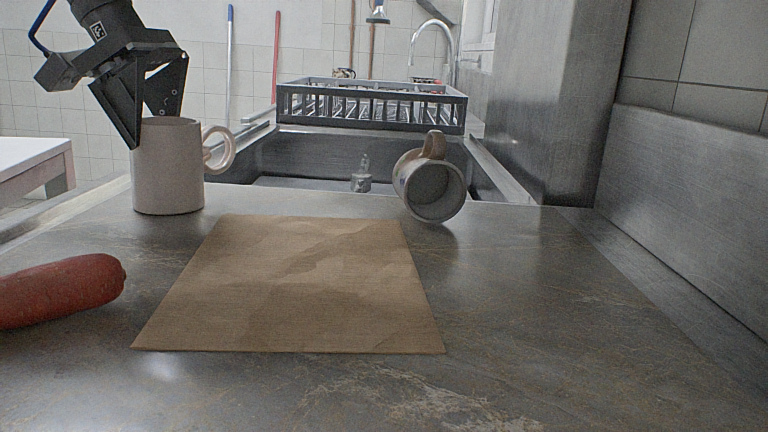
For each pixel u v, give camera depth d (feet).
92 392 0.981
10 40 10.584
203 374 1.055
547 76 2.658
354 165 4.496
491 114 4.049
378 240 1.856
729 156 1.526
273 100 10.341
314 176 4.532
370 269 1.606
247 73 10.662
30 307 1.136
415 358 1.159
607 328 1.349
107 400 0.962
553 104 2.529
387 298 1.424
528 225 2.153
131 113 1.862
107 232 1.775
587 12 2.355
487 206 2.390
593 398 1.061
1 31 10.538
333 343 1.189
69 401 0.953
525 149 2.985
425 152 2.165
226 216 1.987
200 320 1.249
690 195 1.707
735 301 1.459
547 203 2.610
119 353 1.106
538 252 1.855
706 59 1.793
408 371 1.110
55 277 1.164
